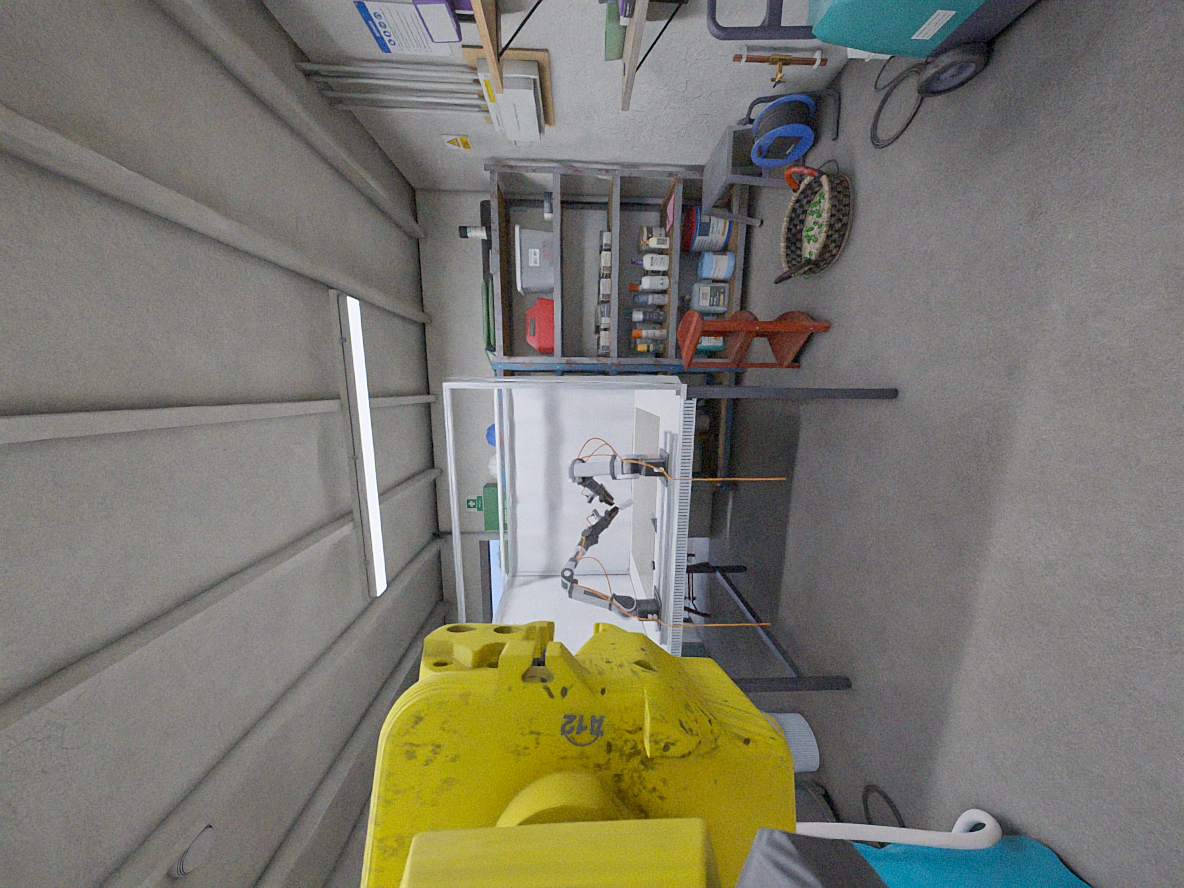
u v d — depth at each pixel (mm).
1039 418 929
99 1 938
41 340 833
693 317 1768
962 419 1112
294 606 1569
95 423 848
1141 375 764
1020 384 969
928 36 994
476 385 1250
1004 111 1008
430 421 3276
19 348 800
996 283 1024
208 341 1204
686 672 79
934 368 1199
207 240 1203
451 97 1755
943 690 1172
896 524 1340
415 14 1395
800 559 1912
